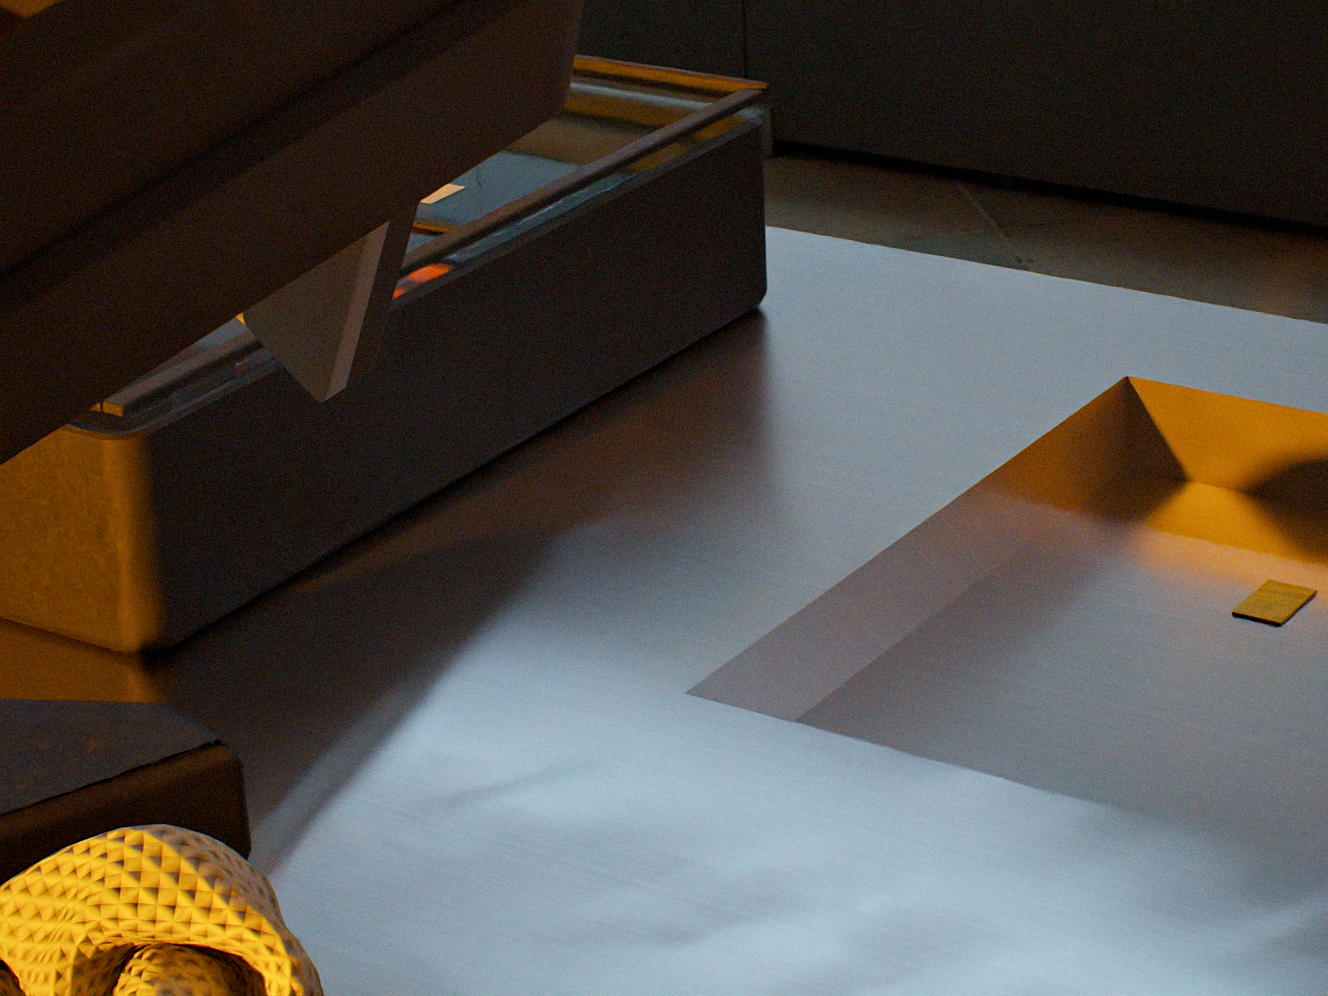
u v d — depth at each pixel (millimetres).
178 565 727
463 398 803
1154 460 859
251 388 737
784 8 3732
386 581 760
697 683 707
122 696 713
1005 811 652
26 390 295
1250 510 837
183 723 640
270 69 292
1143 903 619
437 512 795
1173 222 3550
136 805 621
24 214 280
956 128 3659
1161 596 794
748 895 627
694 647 723
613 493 801
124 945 558
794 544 770
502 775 674
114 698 712
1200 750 724
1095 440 847
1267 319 888
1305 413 831
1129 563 812
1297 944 604
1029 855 636
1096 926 612
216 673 721
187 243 297
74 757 629
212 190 294
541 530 783
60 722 642
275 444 747
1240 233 3510
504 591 753
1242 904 617
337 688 712
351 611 747
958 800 657
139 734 636
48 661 730
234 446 735
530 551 772
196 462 726
